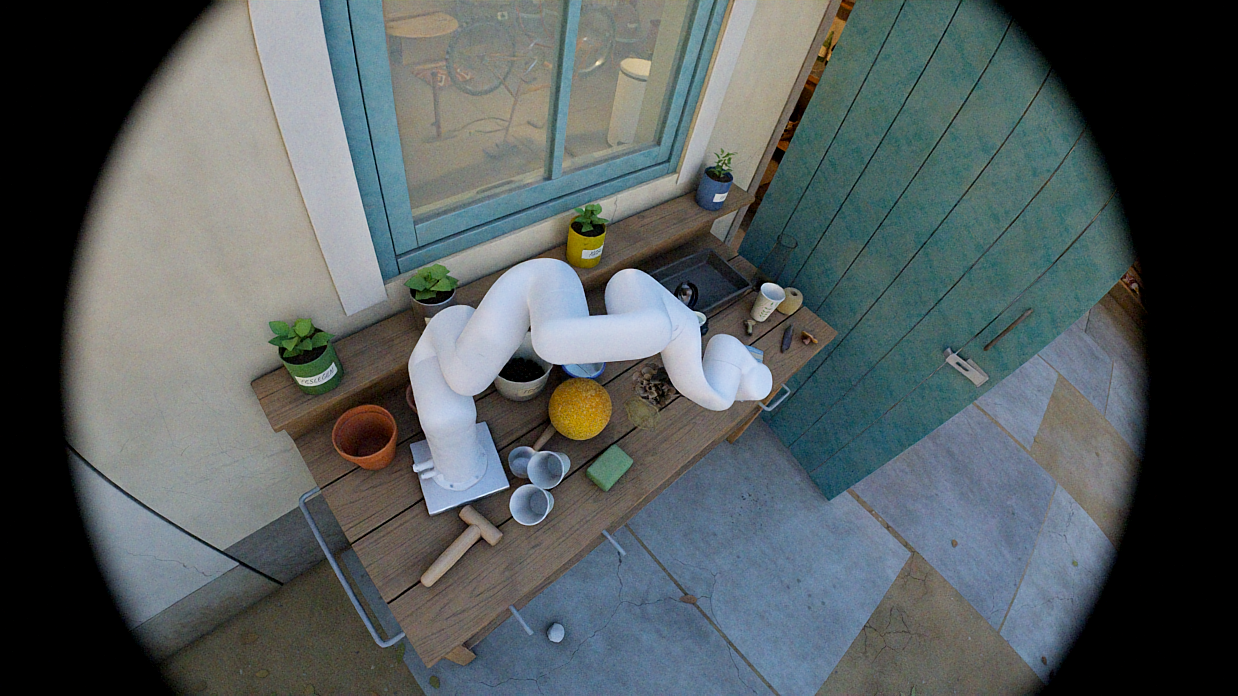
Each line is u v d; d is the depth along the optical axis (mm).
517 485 1056
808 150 1536
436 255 996
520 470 1065
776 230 1779
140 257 577
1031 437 2503
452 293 953
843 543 1949
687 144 1302
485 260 1095
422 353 821
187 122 511
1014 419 2562
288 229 720
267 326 816
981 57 994
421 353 822
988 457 2359
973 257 1212
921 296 1385
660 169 1318
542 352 629
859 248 1511
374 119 709
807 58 1358
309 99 598
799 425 2035
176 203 569
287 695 1321
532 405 1183
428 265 996
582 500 1060
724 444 2144
